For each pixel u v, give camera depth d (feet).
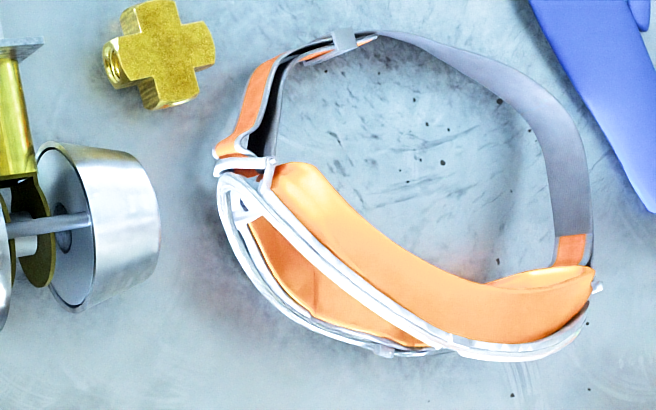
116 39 1.450
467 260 1.733
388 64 1.702
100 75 1.493
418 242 1.696
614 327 1.854
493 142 1.778
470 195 1.748
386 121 1.691
